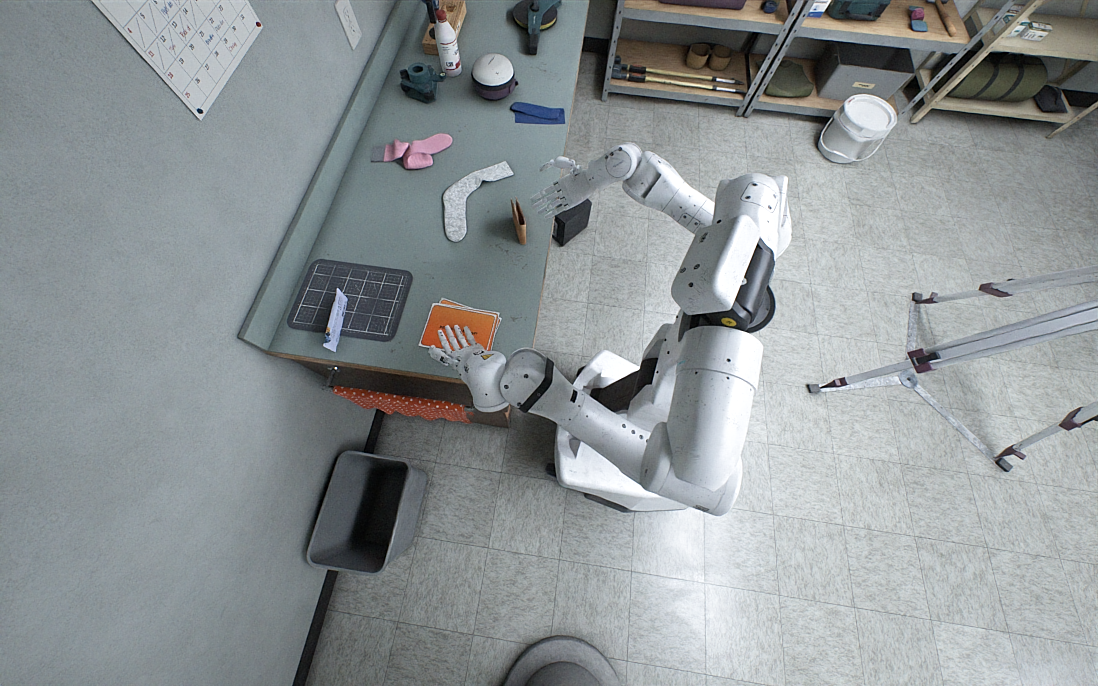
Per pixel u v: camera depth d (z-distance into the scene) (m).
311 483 1.320
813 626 1.551
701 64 2.583
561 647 1.470
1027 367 1.980
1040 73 2.358
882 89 2.420
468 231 1.156
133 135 0.655
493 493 1.715
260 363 1.013
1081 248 2.264
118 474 0.706
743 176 0.622
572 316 2.045
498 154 1.272
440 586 1.581
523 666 1.447
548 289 2.103
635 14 2.163
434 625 1.531
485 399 0.702
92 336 0.637
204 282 0.823
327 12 1.079
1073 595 1.606
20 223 0.536
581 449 1.428
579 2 1.590
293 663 1.364
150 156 0.686
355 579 1.585
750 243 0.480
